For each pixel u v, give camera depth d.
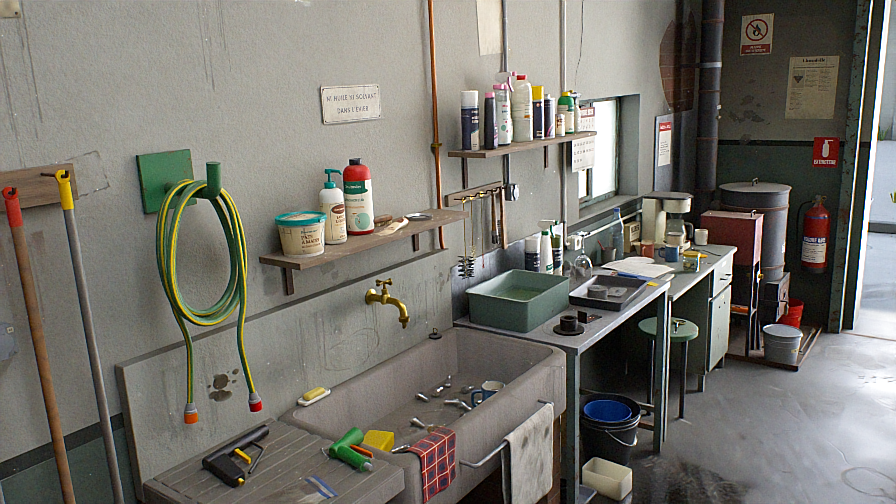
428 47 2.476
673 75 4.494
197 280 1.818
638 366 4.332
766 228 4.336
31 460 1.529
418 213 2.437
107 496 1.681
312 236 1.923
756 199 4.305
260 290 1.988
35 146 1.468
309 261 1.893
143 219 1.680
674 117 4.561
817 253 4.632
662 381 3.261
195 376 1.795
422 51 2.451
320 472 1.711
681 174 4.796
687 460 3.270
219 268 1.869
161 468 1.744
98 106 1.565
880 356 4.320
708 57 4.413
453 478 1.899
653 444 3.356
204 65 1.768
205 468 1.743
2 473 1.484
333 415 2.157
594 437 3.187
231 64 1.831
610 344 4.126
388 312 2.389
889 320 4.909
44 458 1.551
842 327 4.803
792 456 3.264
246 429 1.948
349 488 1.638
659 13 4.191
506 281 2.941
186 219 1.773
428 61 2.484
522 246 3.134
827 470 3.140
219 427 1.873
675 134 4.612
